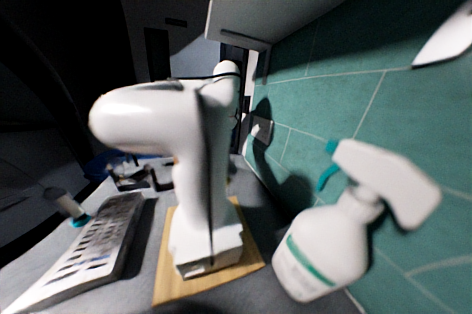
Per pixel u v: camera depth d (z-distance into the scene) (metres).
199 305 0.160
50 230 0.879
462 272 0.095
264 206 0.362
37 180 0.837
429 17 0.098
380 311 0.144
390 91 0.126
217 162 0.134
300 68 0.254
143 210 0.295
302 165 0.280
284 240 0.187
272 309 0.164
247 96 0.544
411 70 0.108
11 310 0.120
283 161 0.346
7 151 0.733
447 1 0.093
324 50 0.196
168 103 0.102
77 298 0.142
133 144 0.113
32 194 0.809
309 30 0.216
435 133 0.100
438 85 0.096
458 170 0.091
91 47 1.224
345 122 0.183
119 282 0.164
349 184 0.186
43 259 0.172
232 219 0.218
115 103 0.099
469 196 0.089
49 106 0.895
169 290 0.164
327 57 0.194
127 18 0.747
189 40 0.953
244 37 0.305
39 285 0.132
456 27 0.088
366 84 0.149
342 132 0.190
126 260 0.193
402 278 0.125
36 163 0.838
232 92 0.260
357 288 0.172
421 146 0.109
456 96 0.090
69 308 0.136
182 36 0.921
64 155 1.040
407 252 0.121
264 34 0.287
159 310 0.147
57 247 0.187
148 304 0.150
